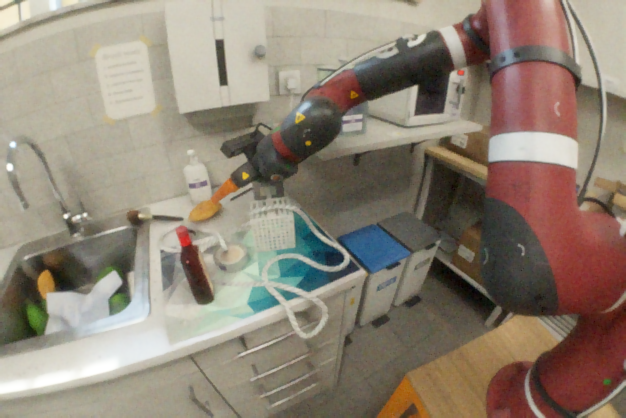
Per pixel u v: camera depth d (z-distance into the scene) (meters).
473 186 1.695
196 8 0.538
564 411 0.224
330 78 0.494
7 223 0.562
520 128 0.224
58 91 0.523
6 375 0.260
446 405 0.376
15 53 0.396
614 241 0.189
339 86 0.520
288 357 0.673
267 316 0.471
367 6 0.862
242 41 0.638
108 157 0.688
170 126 0.749
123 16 0.532
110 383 0.405
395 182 1.425
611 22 0.623
